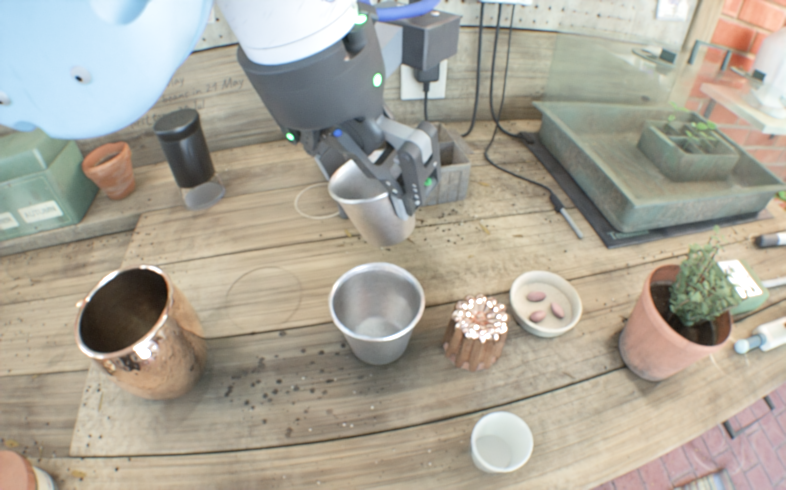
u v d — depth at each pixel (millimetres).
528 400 292
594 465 249
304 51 156
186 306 261
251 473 247
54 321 361
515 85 582
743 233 442
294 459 257
